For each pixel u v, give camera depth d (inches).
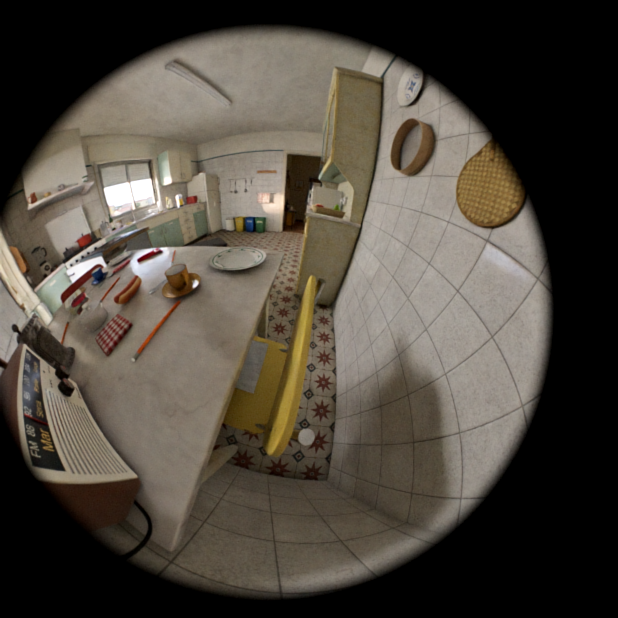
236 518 4.89
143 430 4.70
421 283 12.29
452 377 5.88
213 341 9.47
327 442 23.97
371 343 23.24
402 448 7.83
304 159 125.30
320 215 34.12
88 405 4.23
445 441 3.62
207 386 7.25
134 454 3.53
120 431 4.13
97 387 5.41
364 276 30.45
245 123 53.22
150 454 3.88
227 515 5.04
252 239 115.61
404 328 14.97
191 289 12.81
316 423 27.57
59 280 20.58
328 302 56.07
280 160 86.24
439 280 9.21
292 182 152.72
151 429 4.88
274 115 43.30
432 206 8.26
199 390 7.02
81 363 6.12
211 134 63.55
